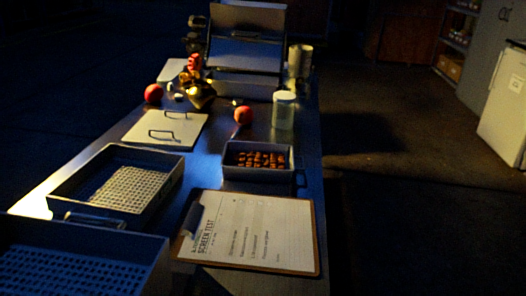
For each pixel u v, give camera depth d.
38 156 2.171
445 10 4.436
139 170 0.903
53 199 0.723
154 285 0.372
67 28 5.726
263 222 0.761
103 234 0.412
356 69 4.595
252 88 1.411
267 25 1.416
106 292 0.377
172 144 1.029
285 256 0.676
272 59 1.428
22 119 2.618
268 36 1.461
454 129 3.002
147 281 0.351
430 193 2.095
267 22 1.405
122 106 2.967
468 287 1.477
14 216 0.420
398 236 1.734
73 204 0.717
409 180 2.211
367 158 2.433
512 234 1.806
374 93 3.741
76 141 2.373
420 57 4.925
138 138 1.049
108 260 0.416
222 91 1.435
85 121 2.660
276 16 1.377
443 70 4.429
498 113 2.597
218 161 0.985
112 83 3.471
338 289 1.423
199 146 1.056
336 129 2.837
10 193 1.830
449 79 4.125
